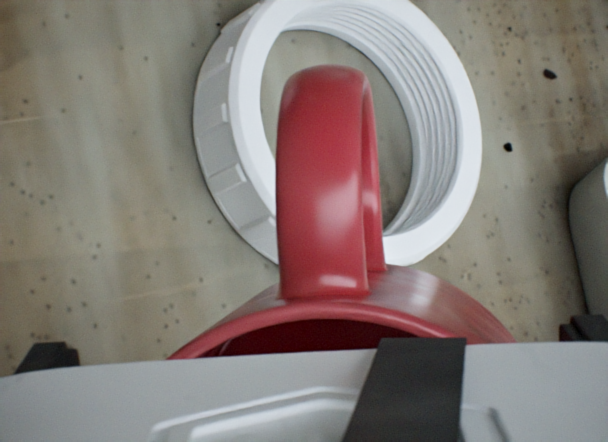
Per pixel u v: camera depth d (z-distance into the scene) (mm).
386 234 457
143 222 421
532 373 183
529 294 490
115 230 416
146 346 414
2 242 398
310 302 239
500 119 499
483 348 195
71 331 403
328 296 247
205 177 432
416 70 465
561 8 524
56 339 400
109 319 410
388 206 467
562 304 496
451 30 496
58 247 406
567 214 506
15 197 403
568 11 526
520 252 491
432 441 144
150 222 422
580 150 515
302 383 182
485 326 284
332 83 265
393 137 474
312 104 259
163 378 188
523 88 507
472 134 457
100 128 420
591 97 523
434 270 471
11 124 407
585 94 522
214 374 189
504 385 179
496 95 500
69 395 184
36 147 409
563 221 504
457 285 475
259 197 415
